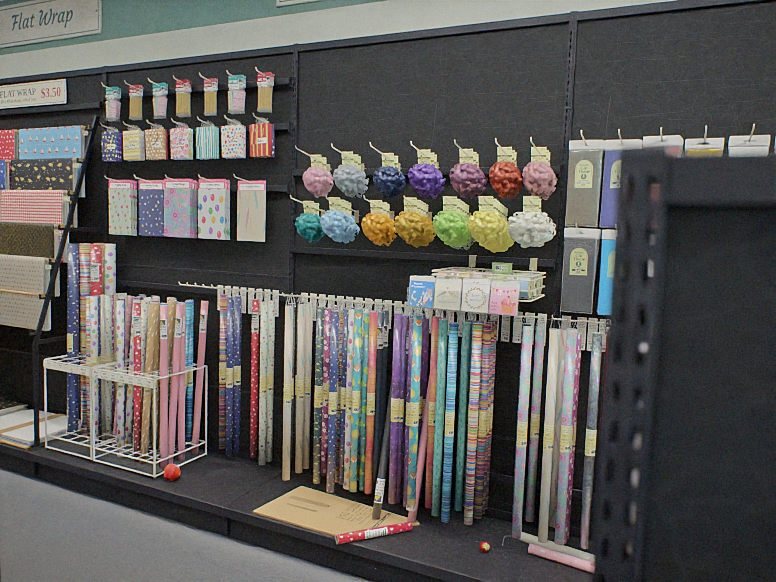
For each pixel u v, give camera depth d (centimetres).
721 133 213.1
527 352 218.1
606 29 226.7
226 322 303.8
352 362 260.0
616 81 226.4
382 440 269.5
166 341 287.0
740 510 39.1
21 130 355.4
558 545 230.1
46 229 325.9
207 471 295.7
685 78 216.7
